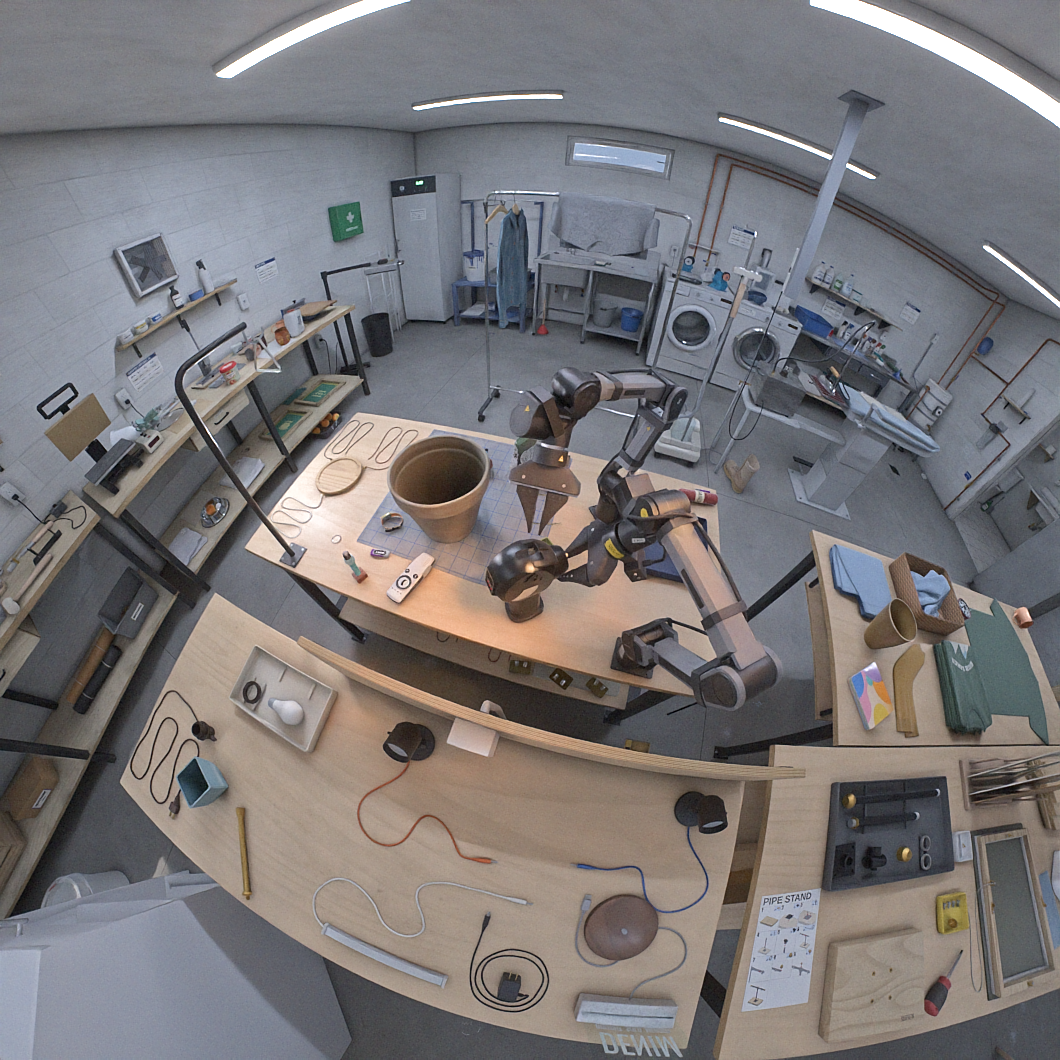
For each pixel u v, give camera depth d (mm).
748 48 472
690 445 2325
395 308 3572
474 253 3164
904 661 775
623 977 342
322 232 2072
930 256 1693
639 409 796
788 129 1001
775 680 377
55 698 810
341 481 1032
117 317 904
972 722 573
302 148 1394
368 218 2468
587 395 558
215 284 1427
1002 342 1637
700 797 572
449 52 726
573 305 3792
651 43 591
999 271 1114
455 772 606
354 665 516
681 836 532
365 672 512
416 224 2793
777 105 789
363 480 1054
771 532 2156
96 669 950
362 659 1526
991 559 2207
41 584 600
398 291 3484
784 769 434
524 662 1279
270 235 1631
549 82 1106
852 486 2098
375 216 2536
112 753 895
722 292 2609
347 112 1272
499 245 1524
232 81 521
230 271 1486
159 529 1584
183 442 1235
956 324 1992
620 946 376
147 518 1473
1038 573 1220
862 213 1777
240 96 645
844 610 905
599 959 370
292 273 2018
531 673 1276
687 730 1414
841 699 730
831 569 1000
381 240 2805
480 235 3276
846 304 2582
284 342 1746
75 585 984
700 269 2998
